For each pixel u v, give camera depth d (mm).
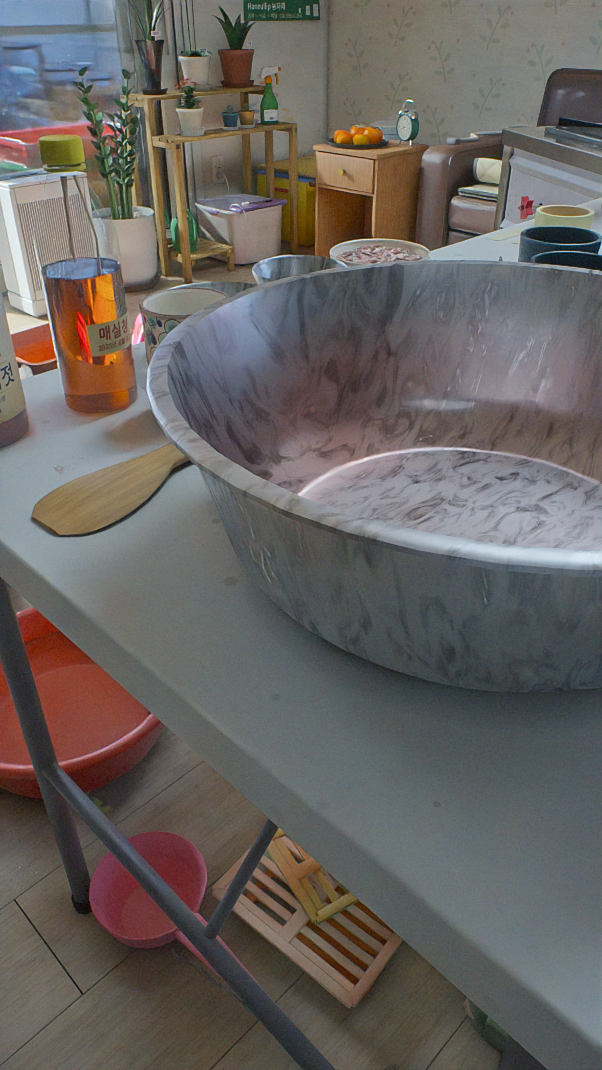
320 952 1024
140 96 3224
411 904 321
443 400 627
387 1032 949
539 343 600
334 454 598
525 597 309
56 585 485
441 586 315
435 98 3735
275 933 1011
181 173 3227
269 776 370
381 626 355
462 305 604
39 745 882
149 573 494
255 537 375
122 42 3457
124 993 989
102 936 1049
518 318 599
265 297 546
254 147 3976
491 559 280
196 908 1002
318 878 1041
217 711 397
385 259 912
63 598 478
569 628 323
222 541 523
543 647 335
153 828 1186
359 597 345
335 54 4033
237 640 441
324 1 3919
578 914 308
